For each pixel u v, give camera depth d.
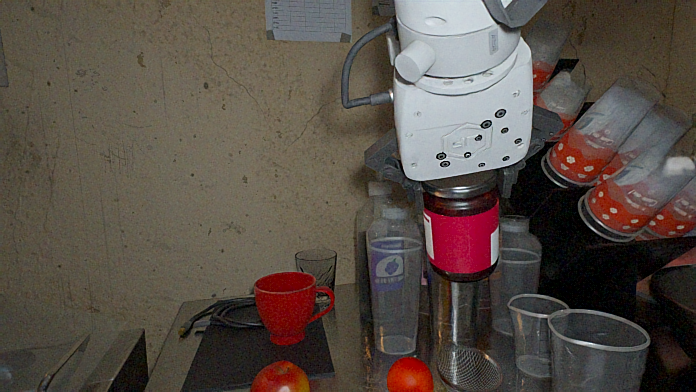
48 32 0.831
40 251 0.874
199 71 0.904
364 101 0.301
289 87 0.955
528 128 0.303
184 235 0.939
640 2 1.155
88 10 0.842
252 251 0.980
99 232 0.896
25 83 0.832
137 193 0.904
